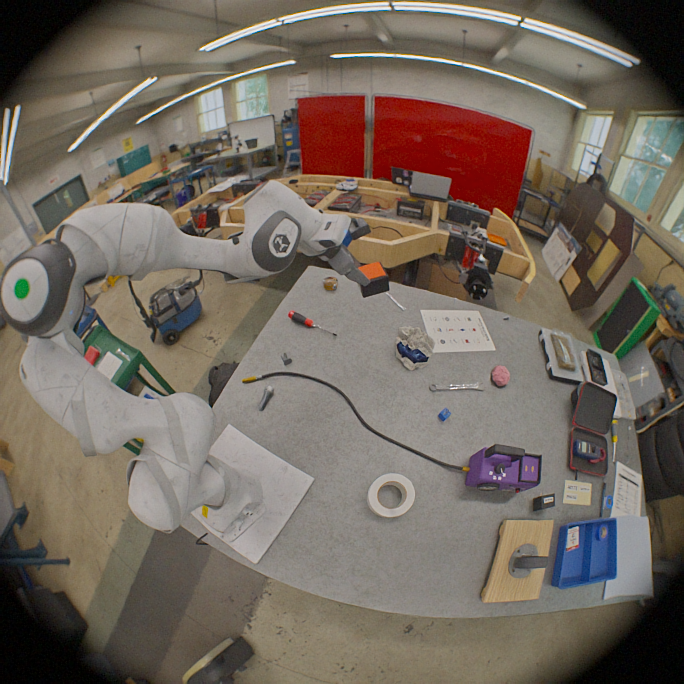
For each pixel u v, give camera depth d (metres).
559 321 2.209
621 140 1.346
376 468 0.654
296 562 0.478
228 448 0.674
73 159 3.244
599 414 0.613
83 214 0.189
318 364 0.880
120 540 0.915
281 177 5.296
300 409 0.774
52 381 0.171
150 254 0.278
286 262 0.433
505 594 0.326
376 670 0.525
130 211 0.238
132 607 0.598
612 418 0.571
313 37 2.644
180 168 4.420
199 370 1.898
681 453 0.491
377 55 2.578
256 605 0.828
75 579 0.563
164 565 0.893
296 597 0.893
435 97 3.569
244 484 0.521
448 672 0.451
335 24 2.046
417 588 0.412
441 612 0.348
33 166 2.182
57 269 0.152
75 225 0.175
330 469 0.655
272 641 0.659
